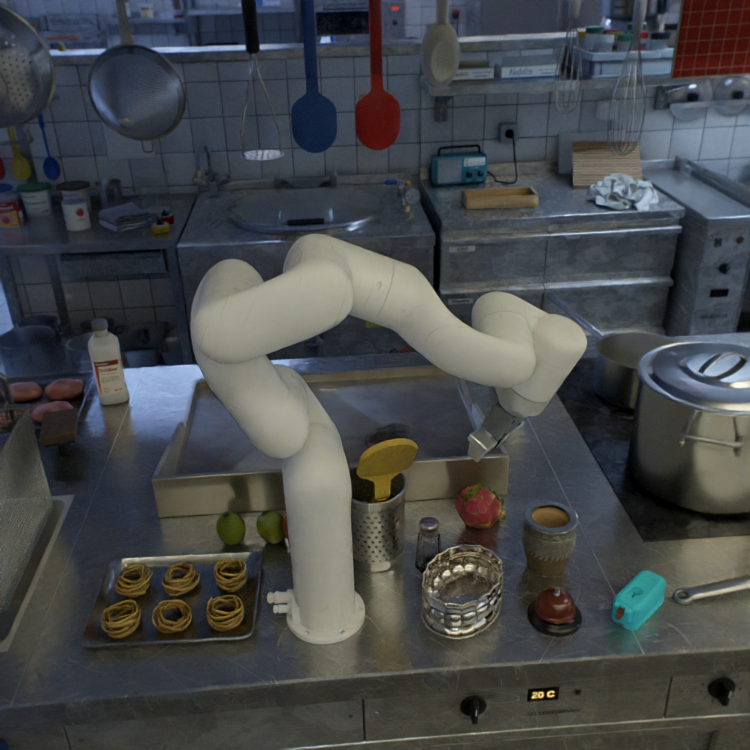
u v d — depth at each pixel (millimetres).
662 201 3432
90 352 1852
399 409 1906
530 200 3398
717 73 1789
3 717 1157
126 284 4052
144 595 1336
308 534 1154
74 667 1210
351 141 3809
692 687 1282
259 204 3397
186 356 3608
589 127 3865
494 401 1882
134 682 1181
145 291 4077
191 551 1435
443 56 1706
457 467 1520
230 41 7800
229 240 3136
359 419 1870
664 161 3890
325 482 1107
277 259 3140
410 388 1996
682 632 1238
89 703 1158
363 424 1849
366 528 1326
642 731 1320
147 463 1690
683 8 1723
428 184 3805
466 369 995
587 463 1646
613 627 1249
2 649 1246
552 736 1312
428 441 1777
